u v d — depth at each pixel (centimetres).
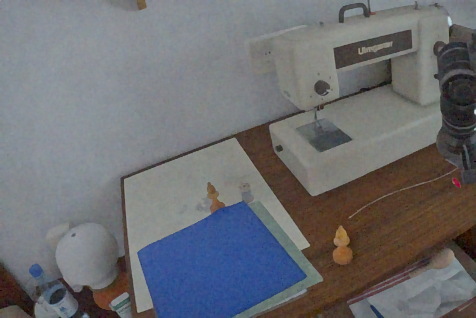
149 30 74.5
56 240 85.2
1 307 86.1
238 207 67.3
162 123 86.4
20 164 75.9
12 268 87.4
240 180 75.4
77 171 83.3
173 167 84.9
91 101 76.9
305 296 49.2
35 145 75.7
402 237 54.2
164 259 59.2
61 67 70.2
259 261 55.4
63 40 67.6
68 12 65.1
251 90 90.9
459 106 41.6
